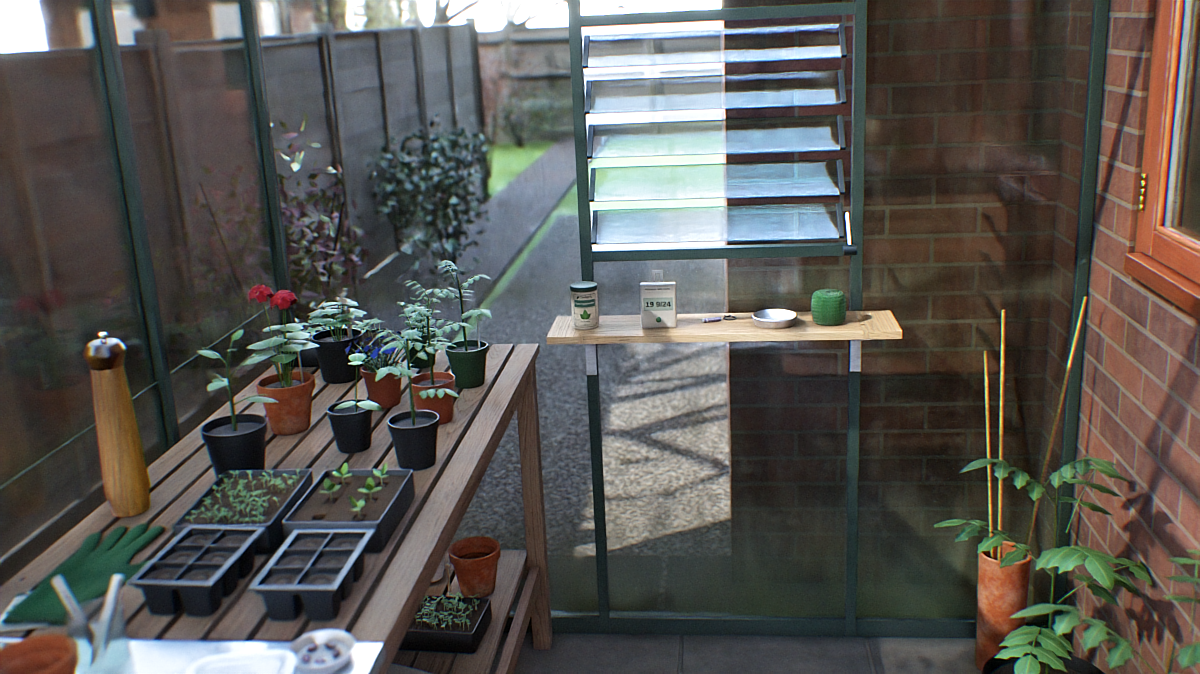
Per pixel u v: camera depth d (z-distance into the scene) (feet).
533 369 8.717
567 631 9.548
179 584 4.833
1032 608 5.678
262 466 6.373
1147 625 7.274
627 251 8.580
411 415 6.409
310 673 4.418
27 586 5.267
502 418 7.246
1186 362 6.593
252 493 5.862
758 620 9.340
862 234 8.367
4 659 4.179
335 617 4.856
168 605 4.925
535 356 8.582
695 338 8.118
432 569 5.756
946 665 8.838
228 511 5.657
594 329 8.362
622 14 8.099
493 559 8.428
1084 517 8.503
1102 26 7.802
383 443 6.841
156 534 5.693
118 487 5.903
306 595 4.787
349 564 4.933
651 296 8.240
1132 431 7.479
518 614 8.394
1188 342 6.560
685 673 8.897
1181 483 6.695
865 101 8.100
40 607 5.025
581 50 8.211
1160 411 6.996
